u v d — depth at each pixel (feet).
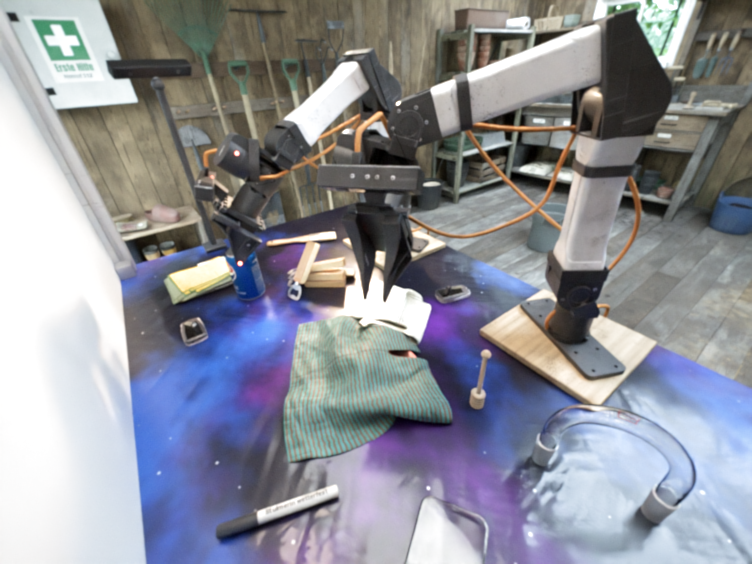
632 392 1.656
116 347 1.892
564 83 1.220
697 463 1.356
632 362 1.759
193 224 7.812
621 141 1.278
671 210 9.369
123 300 2.561
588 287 1.642
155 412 1.683
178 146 2.737
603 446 1.433
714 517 1.197
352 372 1.677
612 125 1.216
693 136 8.481
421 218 10.545
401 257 1.487
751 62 8.503
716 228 8.872
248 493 1.337
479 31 9.017
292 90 7.656
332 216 3.845
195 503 1.314
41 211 1.625
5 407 0.798
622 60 1.110
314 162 9.072
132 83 6.226
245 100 7.150
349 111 9.067
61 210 1.972
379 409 1.495
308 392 1.687
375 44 8.724
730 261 7.579
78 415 1.130
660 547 1.131
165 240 7.664
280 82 7.737
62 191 2.181
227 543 1.197
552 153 13.250
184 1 6.187
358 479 1.363
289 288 2.598
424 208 11.114
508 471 1.363
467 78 1.254
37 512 0.756
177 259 3.103
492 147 11.414
